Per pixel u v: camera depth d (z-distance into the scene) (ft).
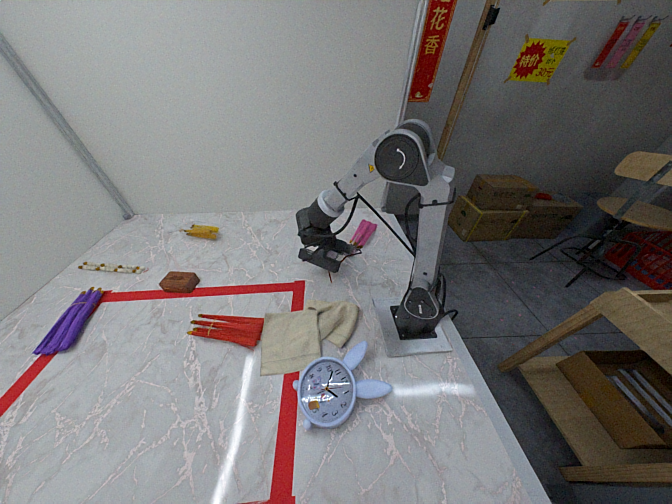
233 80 2.017
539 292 4.791
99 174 2.457
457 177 6.004
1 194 1.727
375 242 2.485
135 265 2.128
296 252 2.343
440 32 3.999
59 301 1.841
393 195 6.309
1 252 1.714
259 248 2.389
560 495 2.425
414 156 0.814
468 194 6.174
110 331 1.638
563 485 2.394
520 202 5.447
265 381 1.386
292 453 1.130
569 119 5.111
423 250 1.122
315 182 2.767
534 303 4.567
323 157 2.558
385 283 2.017
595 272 4.923
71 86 1.970
